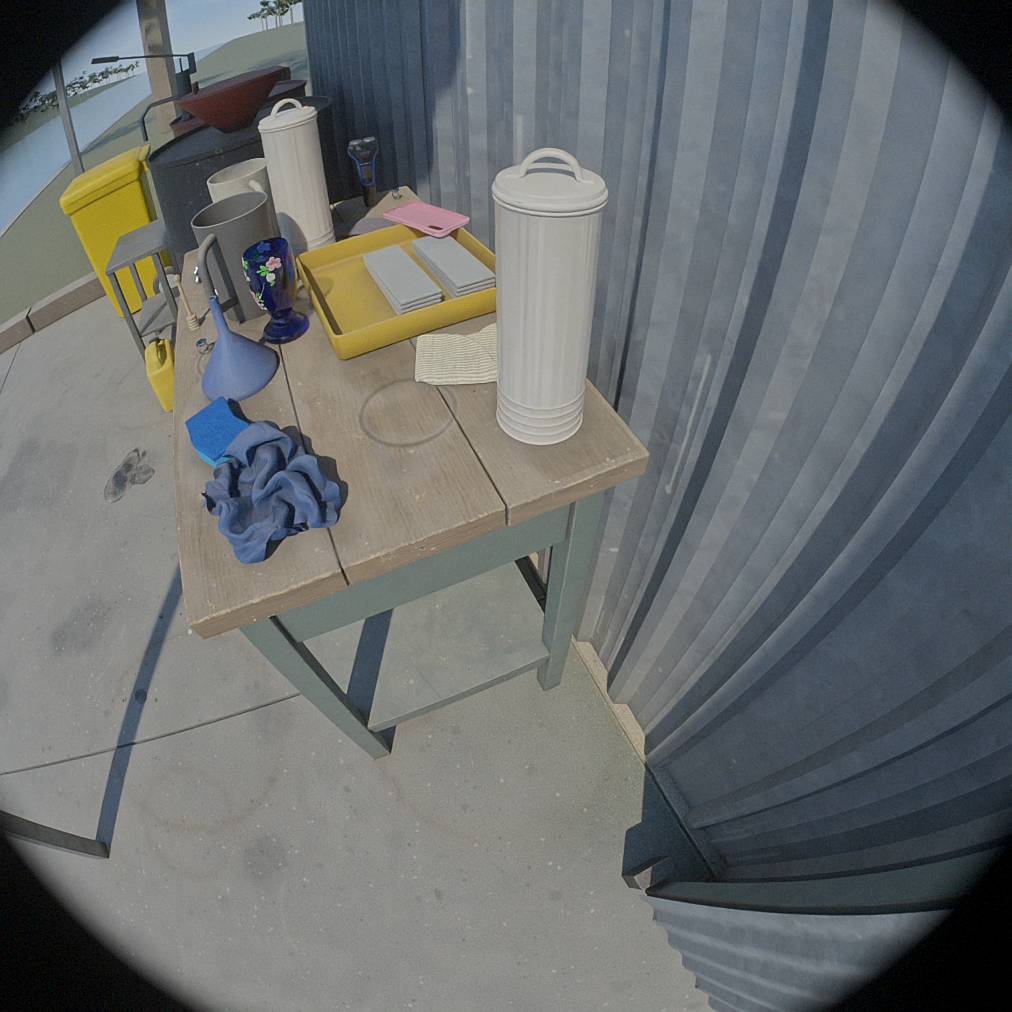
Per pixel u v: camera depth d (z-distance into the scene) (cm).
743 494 62.7
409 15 91.9
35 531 156.2
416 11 91.1
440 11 80.5
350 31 139.3
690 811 106.0
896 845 45.2
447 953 88.0
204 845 99.1
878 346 38.3
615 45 49.8
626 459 63.7
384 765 118.1
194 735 118.2
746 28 33.4
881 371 38.9
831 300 41.2
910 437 37.6
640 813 110.3
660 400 74.1
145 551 153.6
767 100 36.7
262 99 113.0
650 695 111.2
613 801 112.6
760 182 42.8
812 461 50.9
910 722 40.5
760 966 46.8
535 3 57.3
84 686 121.9
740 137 42.1
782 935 40.7
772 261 46.2
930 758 40.6
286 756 117.6
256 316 82.9
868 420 42.0
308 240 88.8
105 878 85.5
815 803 62.8
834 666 54.9
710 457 67.8
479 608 118.3
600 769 117.9
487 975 84.4
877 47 22.6
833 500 49.5
